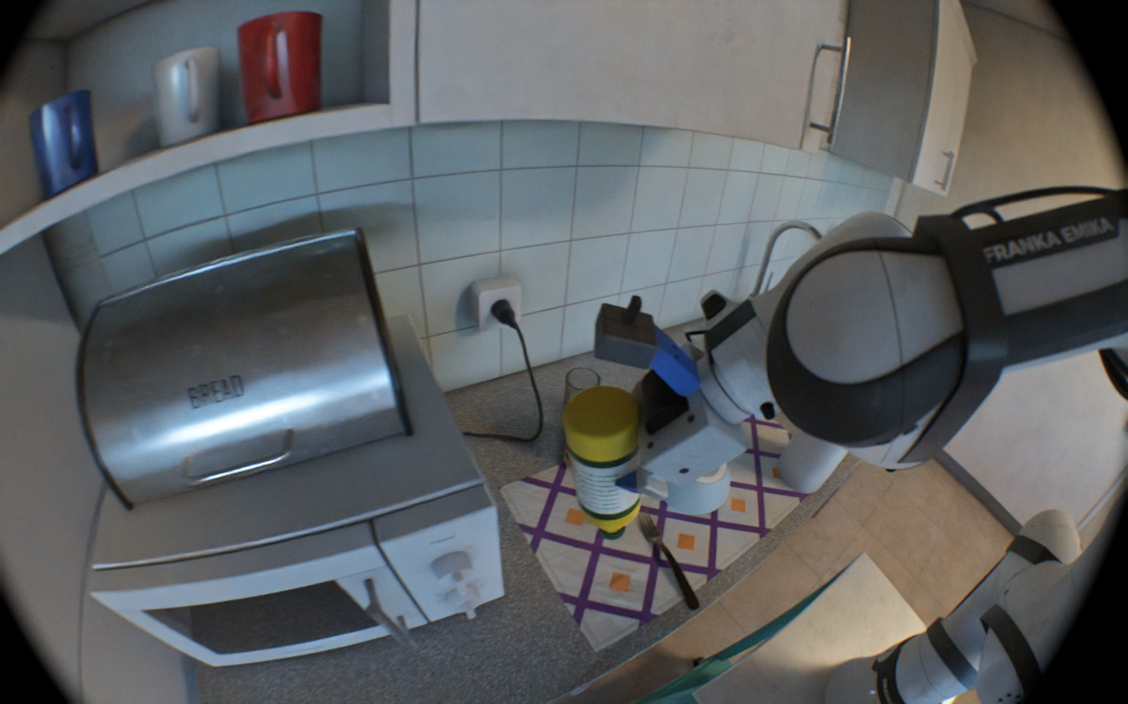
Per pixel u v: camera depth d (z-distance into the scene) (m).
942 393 0.101
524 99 0.282
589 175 0.719
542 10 0.244
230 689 0.274
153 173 0.170
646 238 0.873
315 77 0.266
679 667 1.003
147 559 0.206
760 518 0.592
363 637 0.379
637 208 0.815
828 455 0.567
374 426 0.365
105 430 0.216
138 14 0.205
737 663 0.387
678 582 0.496
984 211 0.096
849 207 1.339
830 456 0.567
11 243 0.102
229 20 0.293
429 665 0.386
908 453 0.148
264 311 0.315
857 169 1.230
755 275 1.190
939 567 1.092
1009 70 0.730
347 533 0.291
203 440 0.275
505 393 0.844
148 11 0.212
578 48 0.274
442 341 0.761
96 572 0.166
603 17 0.266
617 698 0.923
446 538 0.324
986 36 0.758
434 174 0.586
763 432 0.767
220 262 0.339
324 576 0.278
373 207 0.566
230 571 0.232
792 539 1.404
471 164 0.605
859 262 0.135
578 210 0.750
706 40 0.316
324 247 0.380
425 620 0.419
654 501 0.631
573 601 0.483
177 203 0.396
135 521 0.231
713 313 0.328
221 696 0.259
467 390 0.844
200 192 0.410
